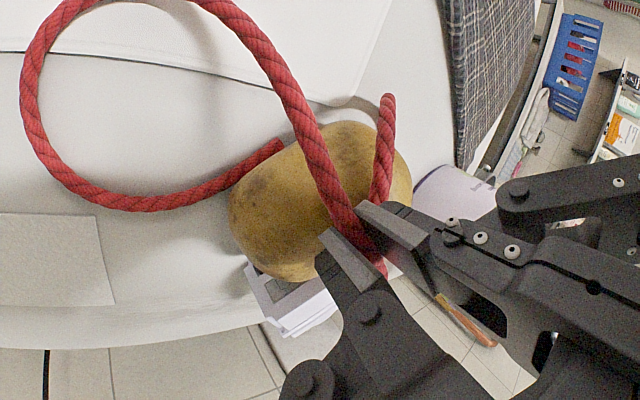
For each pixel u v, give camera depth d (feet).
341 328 1.243
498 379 1.070
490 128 0.913
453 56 0.509
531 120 2.954
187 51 0.258
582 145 3.001
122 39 0.204
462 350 1.281
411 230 0.191
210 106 0.326
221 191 0.390
